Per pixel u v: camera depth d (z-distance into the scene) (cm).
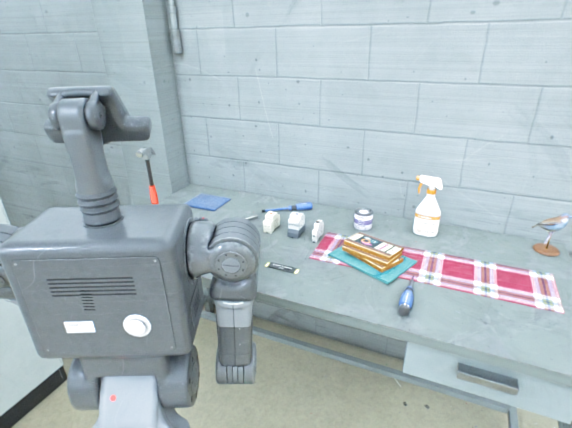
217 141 195.0
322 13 149.4
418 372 109.4
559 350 96.5
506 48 129.8
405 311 107.9
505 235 149.4
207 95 186.3
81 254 60.7
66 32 206.5
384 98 153.0
